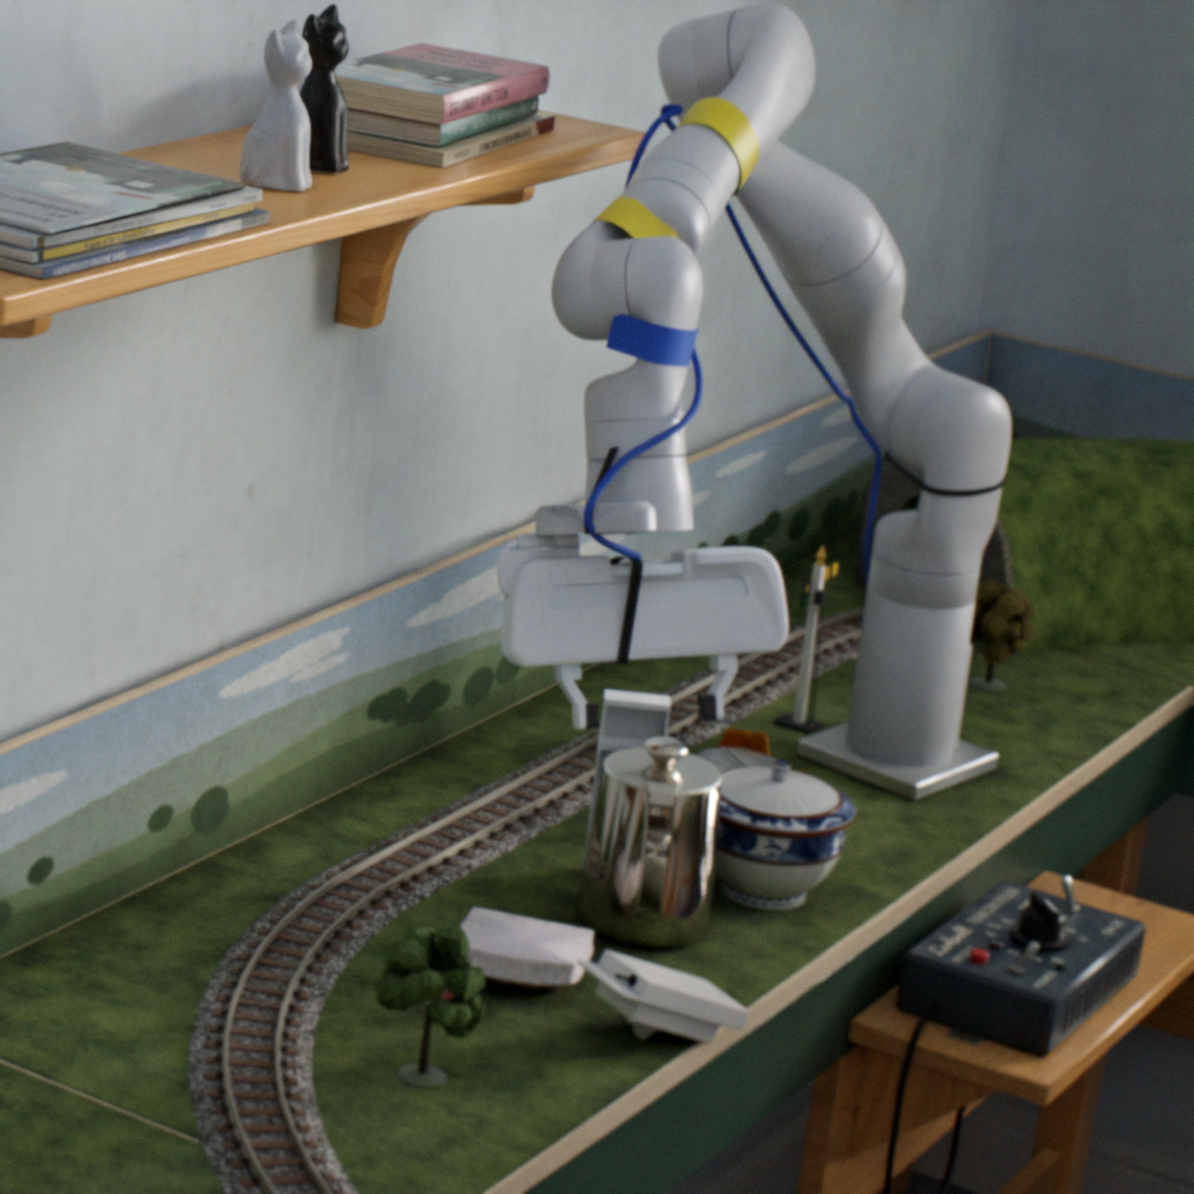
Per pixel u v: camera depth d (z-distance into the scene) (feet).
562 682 8.132
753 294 11.190
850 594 11.399
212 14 8.402
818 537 11.778
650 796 8.482
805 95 8.899
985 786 9.823
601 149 8.716
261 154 7.887
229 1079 7.717
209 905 8.700
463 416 9.802
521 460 10.136
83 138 8.083
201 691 8.798
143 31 8.188
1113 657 10.965
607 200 10.240
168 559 8.733
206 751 8.877
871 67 11.590
